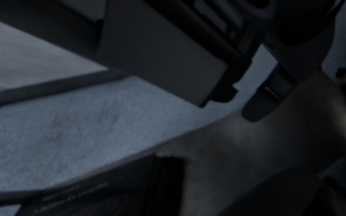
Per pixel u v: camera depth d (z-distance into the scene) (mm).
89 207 621
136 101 1353
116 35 60
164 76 66
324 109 706
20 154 1210
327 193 168
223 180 627
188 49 59
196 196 619
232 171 639
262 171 606
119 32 59
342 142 590
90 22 1662
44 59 1338
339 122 645
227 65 61
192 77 66
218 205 581
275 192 79
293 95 808
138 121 1227
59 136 1250
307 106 742
